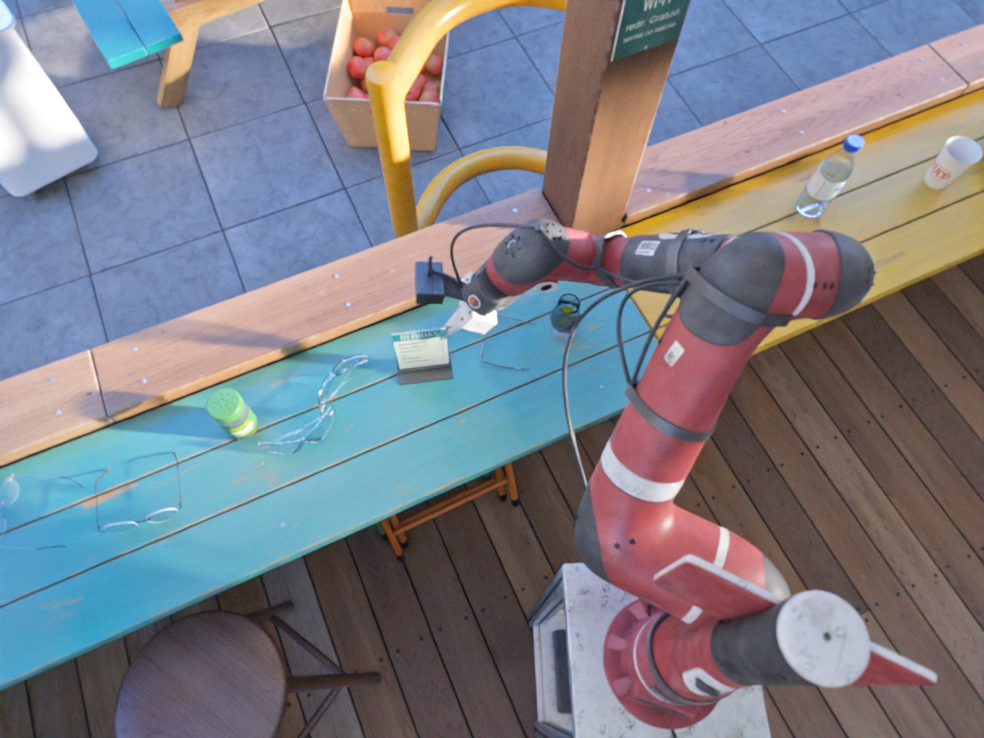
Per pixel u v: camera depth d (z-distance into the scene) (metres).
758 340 0.739
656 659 1.017
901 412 2.420
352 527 1.277
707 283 0.741
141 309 2.547
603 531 0.897
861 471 2.327
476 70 3.091
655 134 2.948
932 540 2.233
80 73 3.039
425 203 2.277
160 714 1.332
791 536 2.230
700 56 3.150
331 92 2.675
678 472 0.838
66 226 2.698
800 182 1.638
